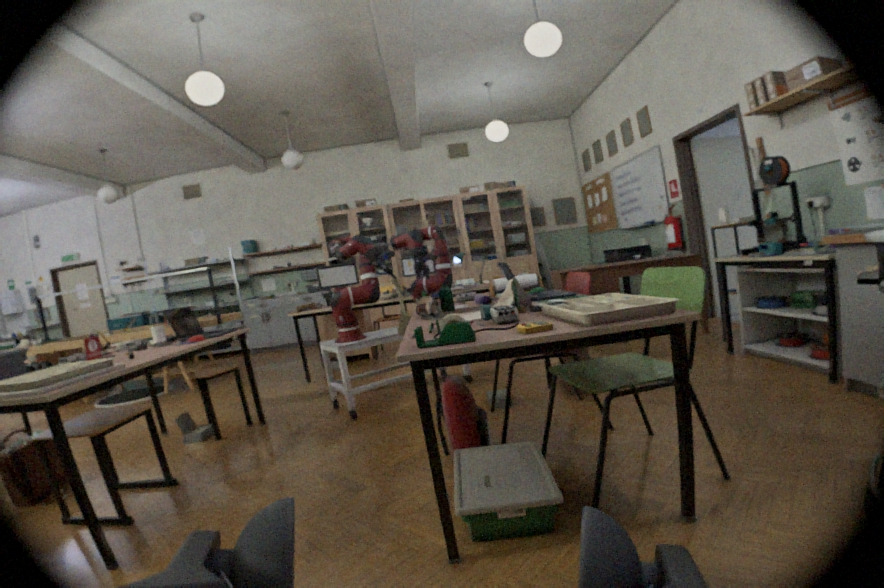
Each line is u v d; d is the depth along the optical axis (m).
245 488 1.828
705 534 1.106
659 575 0.083
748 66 2.777
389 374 3.693
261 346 6.155
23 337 6.440
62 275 6.661
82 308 6.723
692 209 4.011
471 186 6.247
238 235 6.554
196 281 6.610
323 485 1.783
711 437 1.345
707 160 3.925
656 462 1.572
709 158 3.923
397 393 3.064
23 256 6.505
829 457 1.325
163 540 1.432
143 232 6.518
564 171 6.550
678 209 4.158
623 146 4.999
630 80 4.472
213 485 1.887
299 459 2.098
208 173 6.451
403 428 2.349
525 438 1.993
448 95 5.079
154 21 2.682
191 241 6.548
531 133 6.485
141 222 6.501
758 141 2.881
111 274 6.571
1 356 1.411
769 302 2.547
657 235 4.661
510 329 1.248
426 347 1.141
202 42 3.112
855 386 1.806
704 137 4.186
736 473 1.381
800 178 2.600
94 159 5.077
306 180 6.493
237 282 6.159
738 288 2.713
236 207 6.512
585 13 3.475
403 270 3.077
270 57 3.565
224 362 5.708
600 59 4.478
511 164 6.526
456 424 1.787
